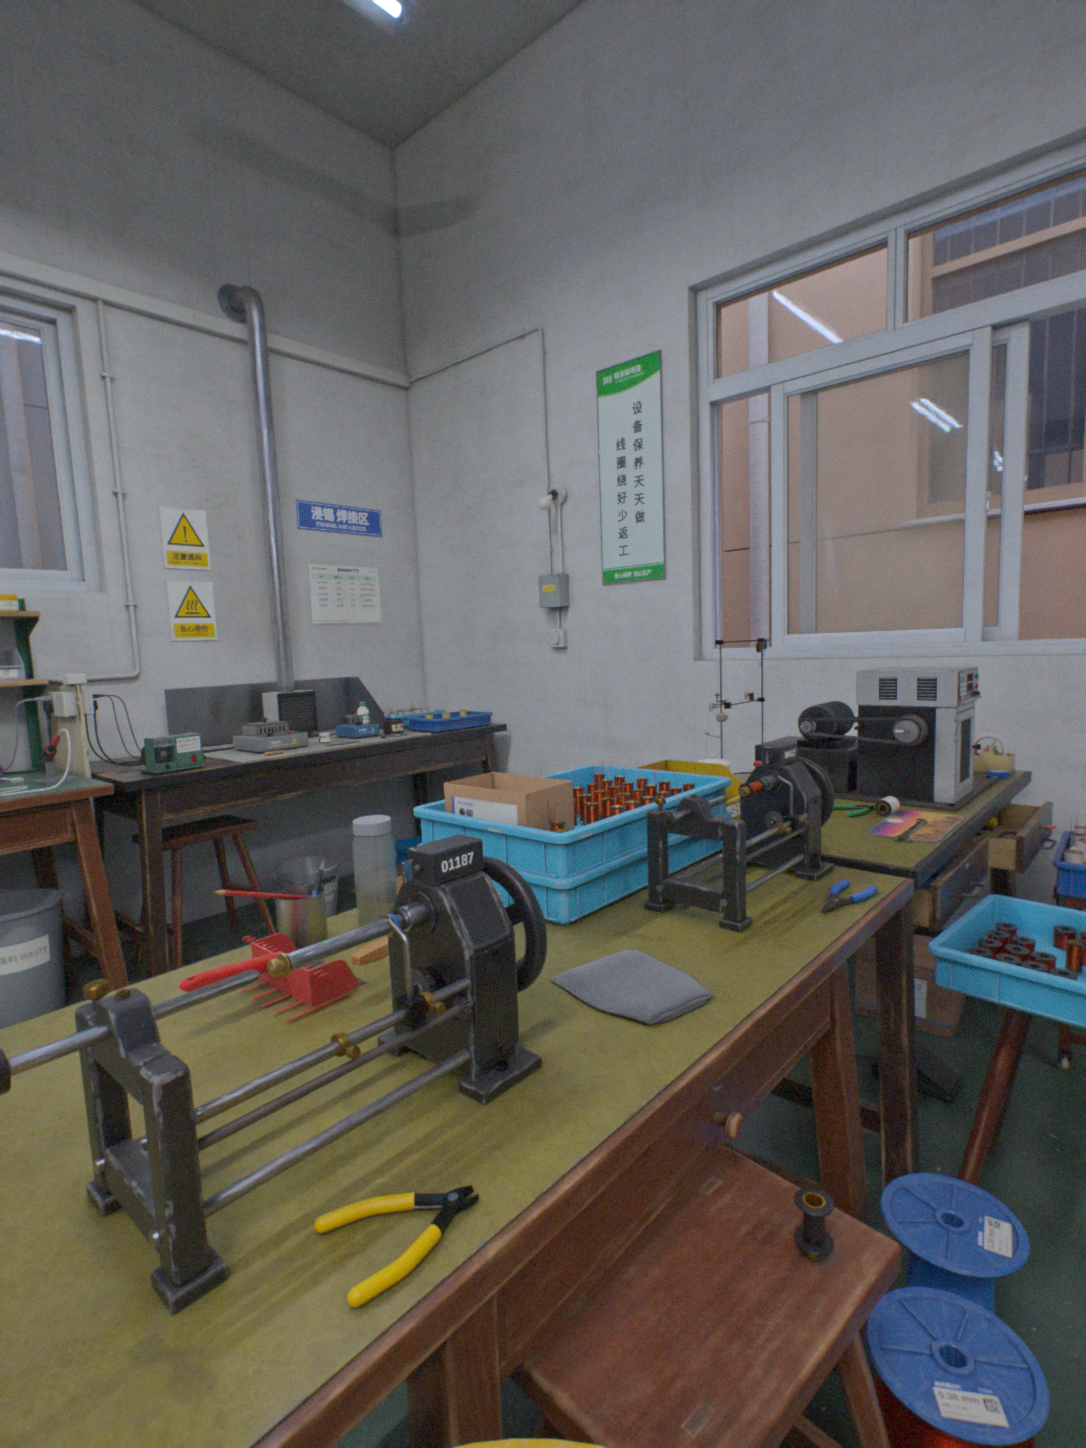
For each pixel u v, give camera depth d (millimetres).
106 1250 560
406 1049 817
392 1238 561
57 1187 630
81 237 2858
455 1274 529
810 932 1104
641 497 3118
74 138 2825
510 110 3352
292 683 3391
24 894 2552
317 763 2987
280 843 3607
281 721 3089
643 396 3056
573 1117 695
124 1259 551
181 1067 504
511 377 3530
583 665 3438
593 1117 694
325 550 3712
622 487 3175
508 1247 556
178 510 3171
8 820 2216
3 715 2747
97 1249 562
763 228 2658
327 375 3673
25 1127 713
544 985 967
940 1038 2125
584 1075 762
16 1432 430
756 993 922
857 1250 785
